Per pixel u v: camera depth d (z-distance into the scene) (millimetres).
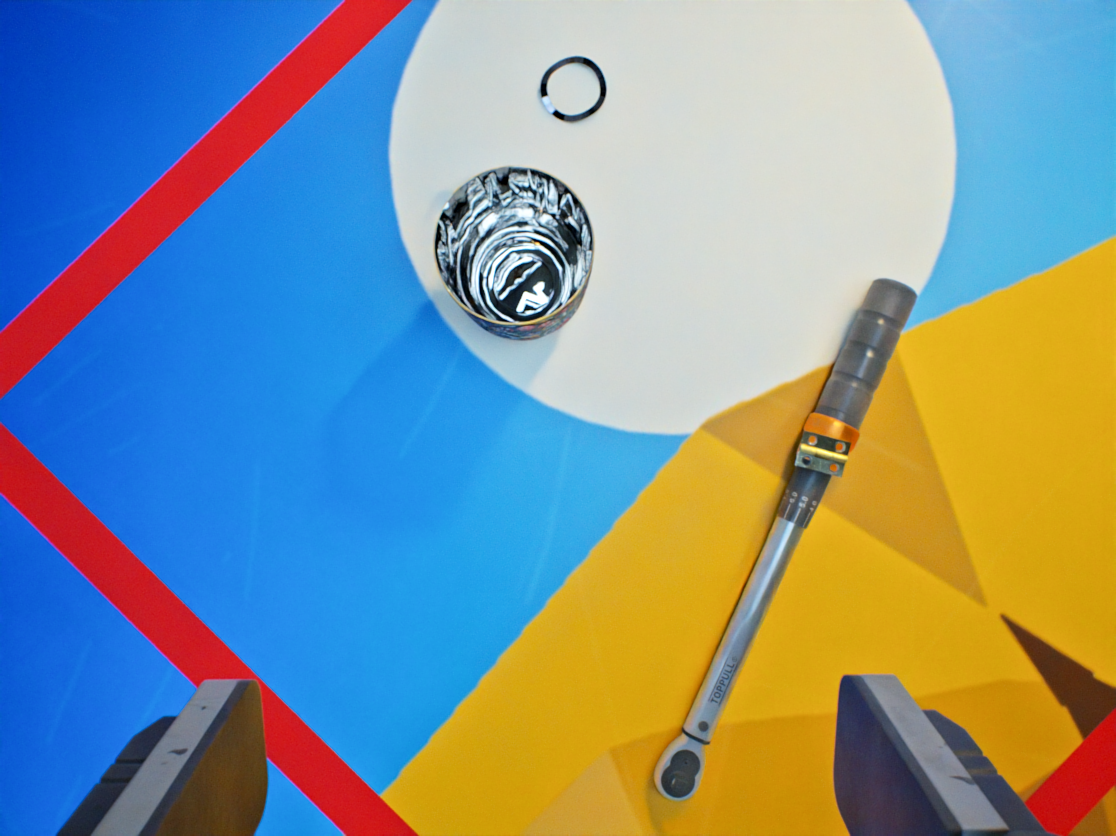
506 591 519
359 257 532
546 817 511
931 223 529
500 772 513
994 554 517
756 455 522
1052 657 513
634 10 539
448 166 535
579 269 515
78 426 528
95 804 110
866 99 534
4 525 525
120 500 525
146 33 542
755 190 531
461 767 513
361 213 533
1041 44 535
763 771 511
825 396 504
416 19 540
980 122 532
